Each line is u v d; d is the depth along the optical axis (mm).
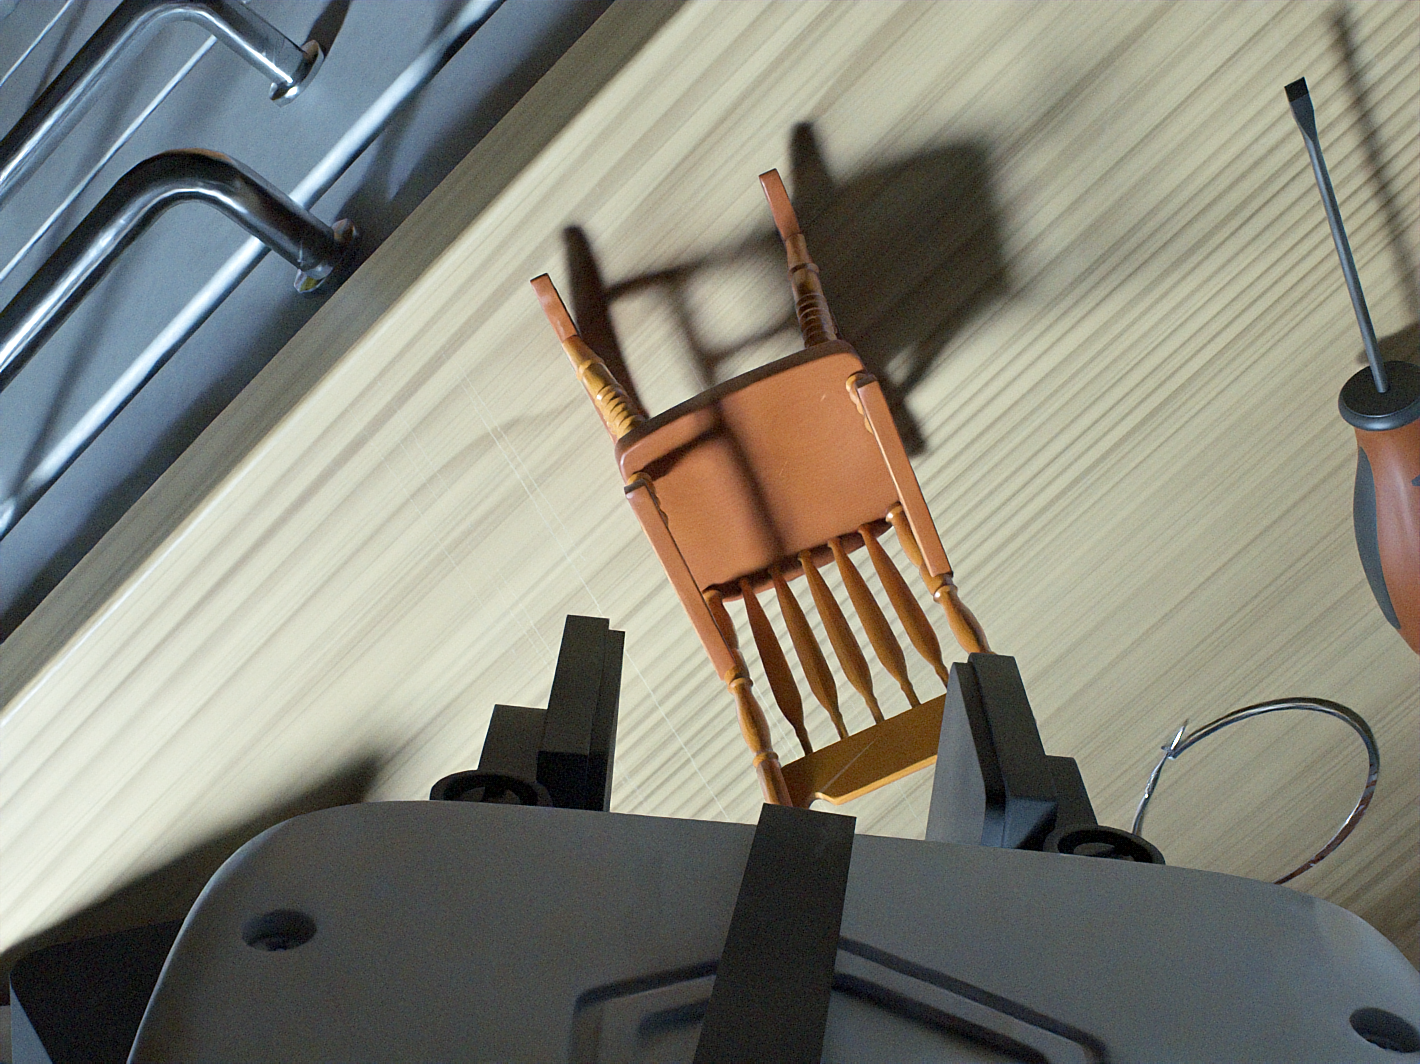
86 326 509
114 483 435
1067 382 392
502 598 391
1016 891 165
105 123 603
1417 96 373
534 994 145
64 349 512
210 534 368
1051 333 385
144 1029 143
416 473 371
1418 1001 157
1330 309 396
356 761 405
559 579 391
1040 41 350
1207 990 154
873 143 354
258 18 481
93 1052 170
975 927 158
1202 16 354
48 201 602
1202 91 362
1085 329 386
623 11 349
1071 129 361
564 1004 144
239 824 408
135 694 384
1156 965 156
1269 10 356
